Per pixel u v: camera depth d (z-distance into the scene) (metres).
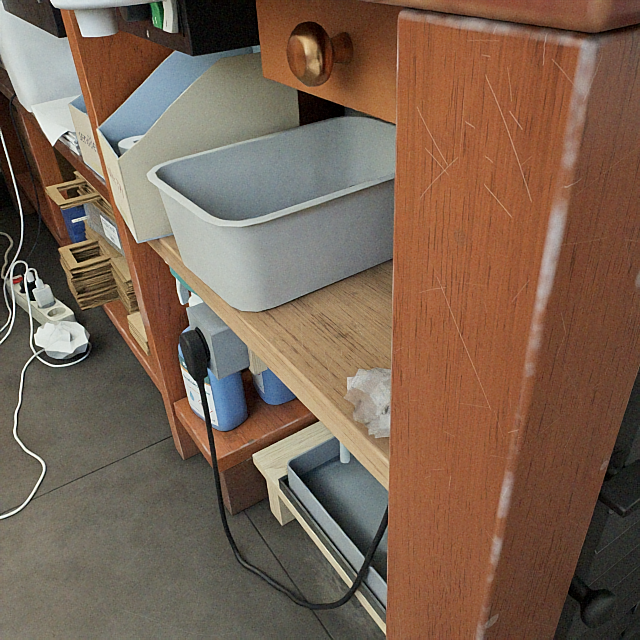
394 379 0.298
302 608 0.811
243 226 0.480
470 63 0.190
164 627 0.799
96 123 0.715
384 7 0.287
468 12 0.180
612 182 0.189
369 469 0.424
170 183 0.607
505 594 0.308
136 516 0.948
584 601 0.390
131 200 0.646
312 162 0.698
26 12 0.859
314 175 0.706
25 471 1.037
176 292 0.878
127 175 0.631
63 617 0.818
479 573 0.295
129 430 1.106
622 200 0.197
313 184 0.710
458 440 0.270
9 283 1.483
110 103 0.712
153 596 0.836
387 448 0.405
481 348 0.234
